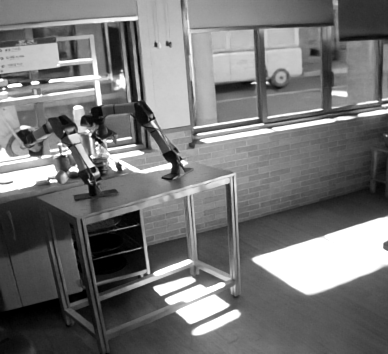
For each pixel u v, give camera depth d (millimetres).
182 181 2588
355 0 3976
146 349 2494
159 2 3259
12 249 2650
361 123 4420
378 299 2805
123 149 3482
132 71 3399
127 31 3319
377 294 2859
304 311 2750
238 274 2891
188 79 3566
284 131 3938
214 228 3973
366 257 3328
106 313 2846
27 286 2746
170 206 3730
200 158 3737
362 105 4459
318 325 2606
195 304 2899
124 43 3337
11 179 2752
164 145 2649
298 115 4143
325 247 3525
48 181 2705
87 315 2833
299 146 4151
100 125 2690
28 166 3043
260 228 3926
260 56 3817
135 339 2584
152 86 3405
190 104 3628
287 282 3081
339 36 3993
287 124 4087
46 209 2423
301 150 4173
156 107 3461
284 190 4203
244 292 2998
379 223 3867
